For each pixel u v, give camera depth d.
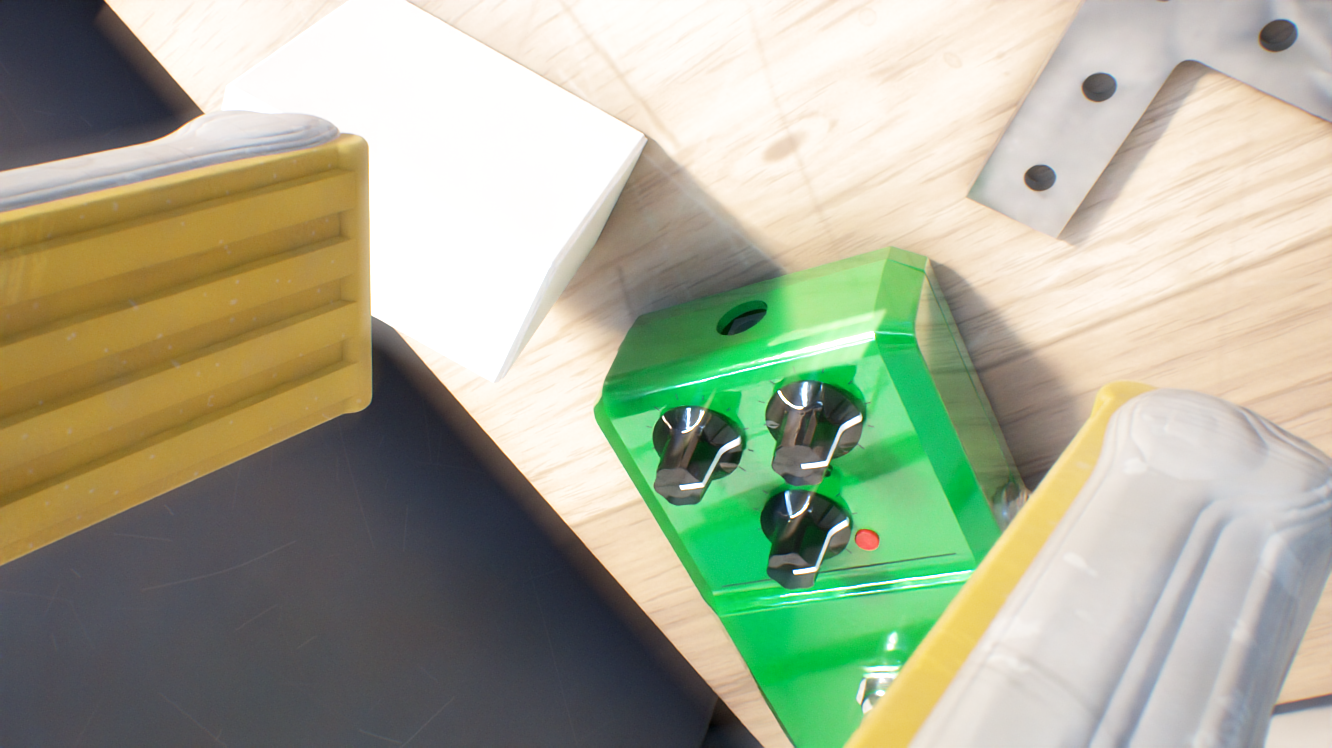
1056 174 0.227
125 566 0.265
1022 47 0.220
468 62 0.245
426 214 0.213
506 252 0.213
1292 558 0.055
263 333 0.094
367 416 0.333
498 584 0.348
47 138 0.289
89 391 0.084
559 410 0.306
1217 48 0.206
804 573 0.243
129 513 0.271
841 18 0.227
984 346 0.258
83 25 0.309
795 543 0.243
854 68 0.232
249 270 0.091
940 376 0.235
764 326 0.243
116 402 0.085
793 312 0.242
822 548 0.246
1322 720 0.296
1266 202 0.223
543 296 0.218
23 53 0.293
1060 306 0.247
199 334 0.090
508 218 0.216
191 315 0.088
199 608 0.275
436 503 0.341
